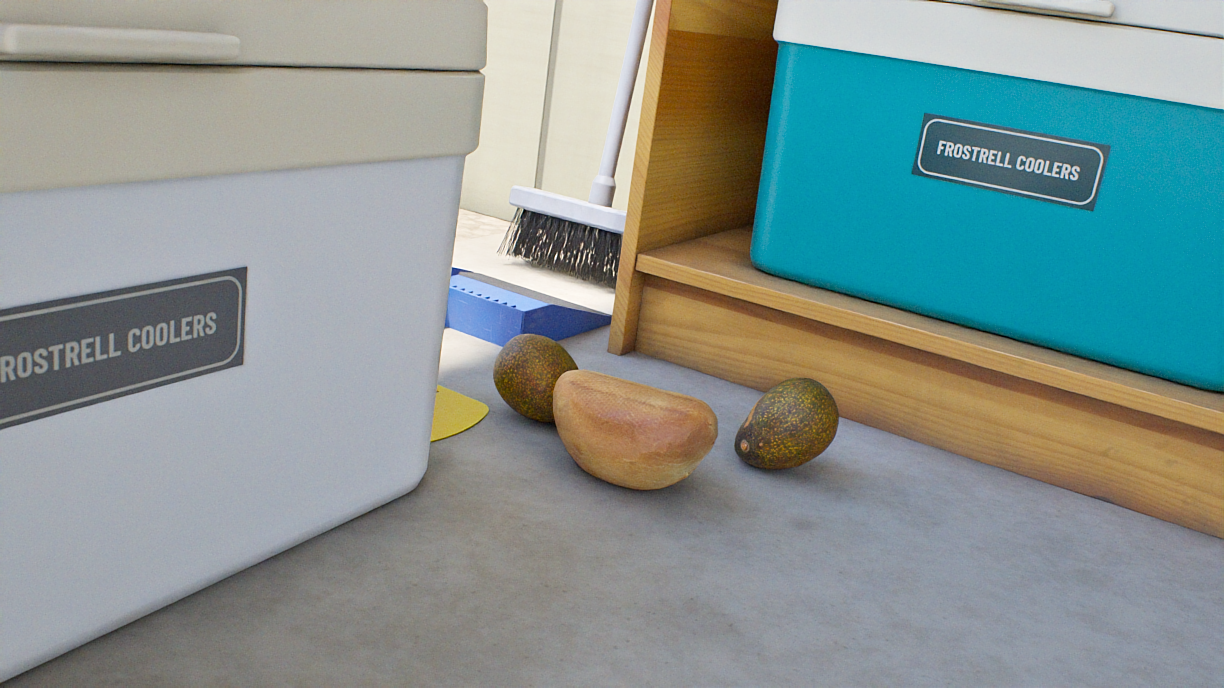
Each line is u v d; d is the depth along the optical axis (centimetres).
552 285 142.3
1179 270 90.5
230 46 50.8
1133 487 94.2
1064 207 94.4
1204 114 86.8
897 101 100.3
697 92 116.0
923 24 96.9
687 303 115.0
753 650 65.7
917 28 97.3
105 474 54.4
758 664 64.3
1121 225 92.2
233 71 53.4
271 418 63.7
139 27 48.2
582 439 83.5
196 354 57.1
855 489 91.3
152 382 55.1
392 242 68.5
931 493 92.6
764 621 69.1
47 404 50.1
